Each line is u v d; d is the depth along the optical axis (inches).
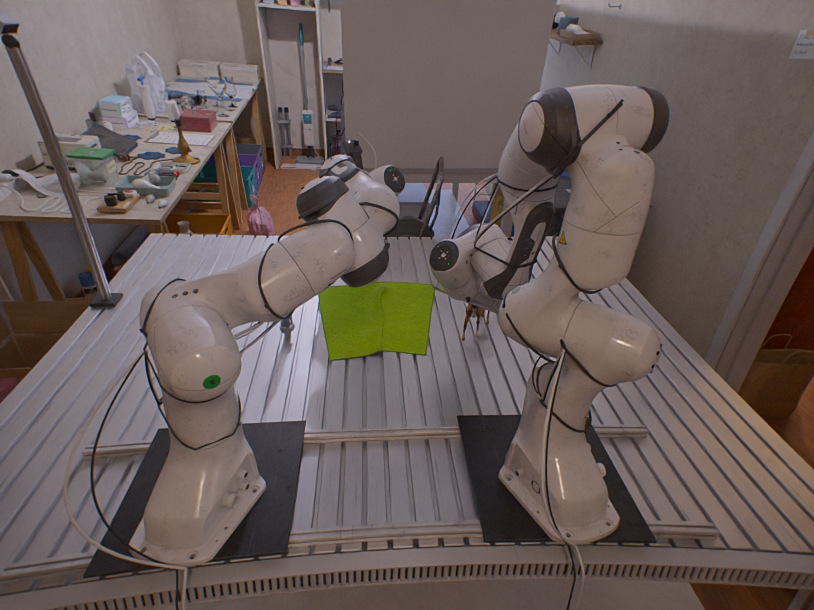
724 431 48.61
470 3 89.84
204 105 157.68
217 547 35.71
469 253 44.29
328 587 36.78
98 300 61.78
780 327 94.12
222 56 202.77
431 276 70.69
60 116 116.80
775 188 78.42
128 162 110.56
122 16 151.39
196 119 132.60
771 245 78.63
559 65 151.36
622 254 30.80
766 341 93.82
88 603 34.92
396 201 41.00
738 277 84.59
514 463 40.70
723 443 47.45
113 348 55.85
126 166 109.39
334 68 191.54
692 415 50.03
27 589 35.51
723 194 87.64
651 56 107.87
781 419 98.37
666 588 61.13
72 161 103.98
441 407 49.69
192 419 34.00
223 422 35.38
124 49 150.36
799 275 88.94
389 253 76.17
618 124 30.53
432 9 89.66
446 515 39.52
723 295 87.61
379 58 92.37
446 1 89.33
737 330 85.81
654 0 108.05
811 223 76.55
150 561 35.13
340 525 39.09
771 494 43.38
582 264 31.32
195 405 32.79
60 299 105.66
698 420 49.54
